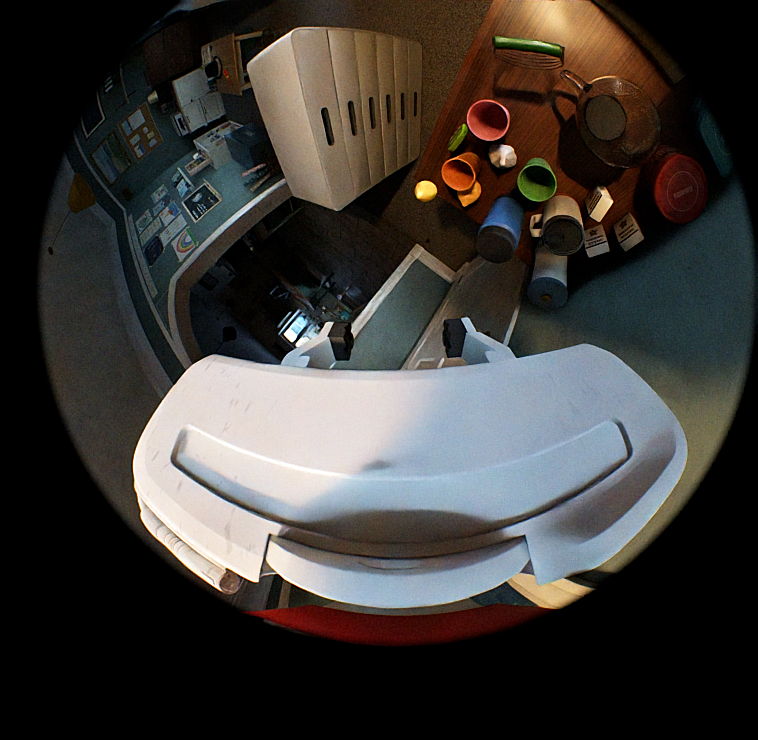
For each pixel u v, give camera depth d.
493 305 0.833
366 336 1.641
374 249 2.679
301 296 4.267
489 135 0.270
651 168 0.115
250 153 1.590
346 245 3.062
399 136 0.952
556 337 0.380
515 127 0.266
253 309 5.939
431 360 1.100
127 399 0.423
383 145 0.898
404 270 1.931
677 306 0.112
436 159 0.429
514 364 0.062
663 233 0.165
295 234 4.085
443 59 0.618
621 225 0.233
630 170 0.165
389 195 1.757
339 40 0.333
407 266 1.956
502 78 0.201
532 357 0.064
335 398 0.053
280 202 2.158
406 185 1.558
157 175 1.497
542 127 0.234
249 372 0.060
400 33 0.543
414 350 1.471
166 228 1.384
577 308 0.361
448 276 2.046
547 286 0.329
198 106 1.231
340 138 0.659
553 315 0.434
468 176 0.400
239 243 4.642
